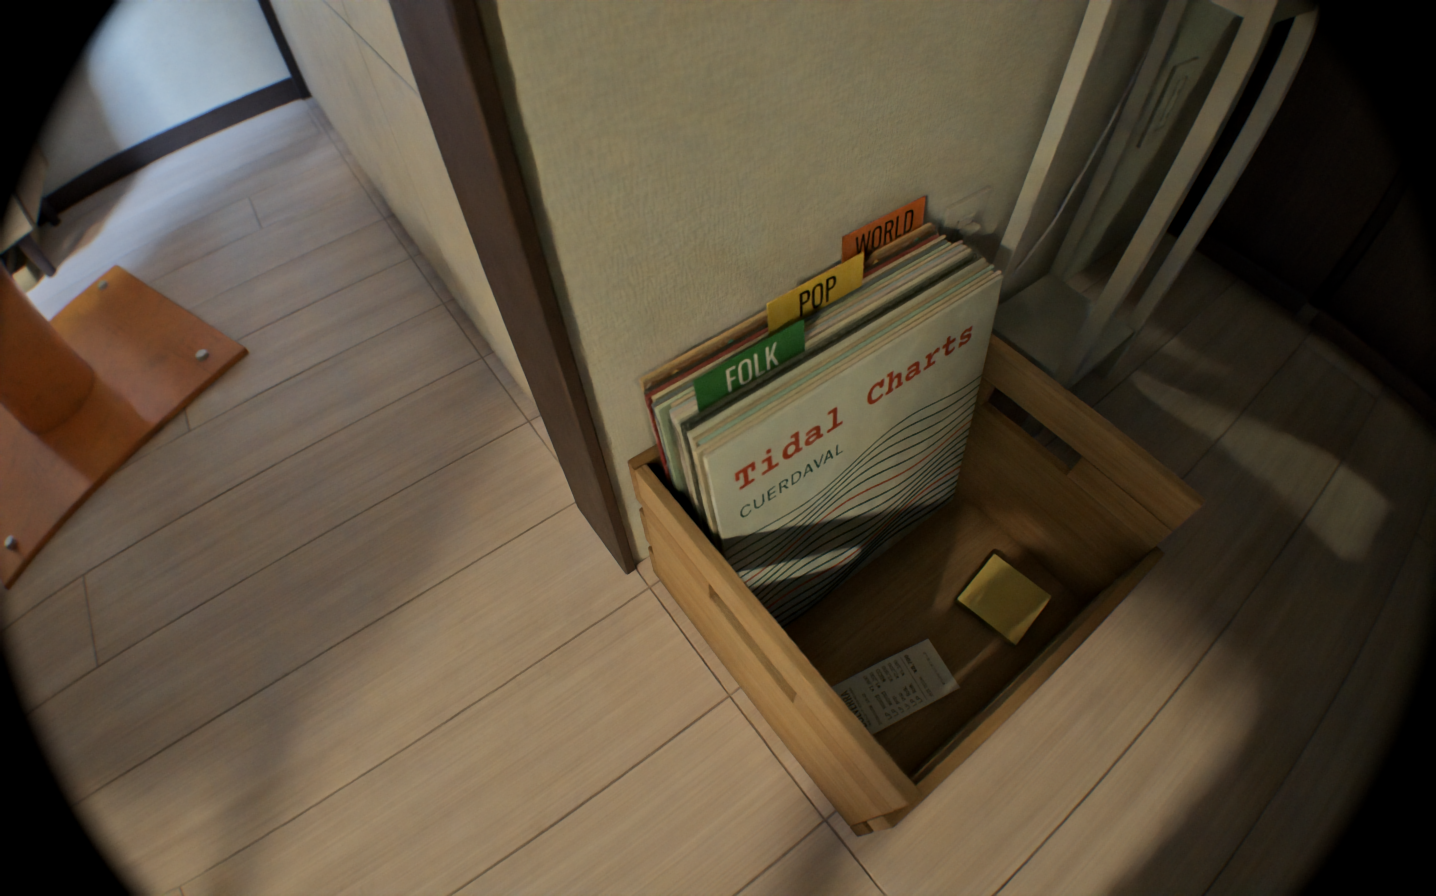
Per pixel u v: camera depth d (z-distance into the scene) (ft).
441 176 1.926
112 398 2.905
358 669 2.192
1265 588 2.297
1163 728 2.024
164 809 1.879
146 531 2.512
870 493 2.033
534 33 0.929
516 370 2.699
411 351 3.083
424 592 2.367
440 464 2.697
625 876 1.827
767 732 2.069
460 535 2.501
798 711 1.633
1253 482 2.577
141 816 1.855
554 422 1.891
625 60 1.051
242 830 1.864
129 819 1.842
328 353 3.090
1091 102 2.155
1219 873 1.743
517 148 1.045
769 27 1.173
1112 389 2.888
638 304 1.479
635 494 1.914
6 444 2.750
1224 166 2.020
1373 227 2.709
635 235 1.333
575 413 1.570
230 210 3.877
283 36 4.342
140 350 3.095
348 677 2.175
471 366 3.018
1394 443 2.679
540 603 2.336
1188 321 3.144
